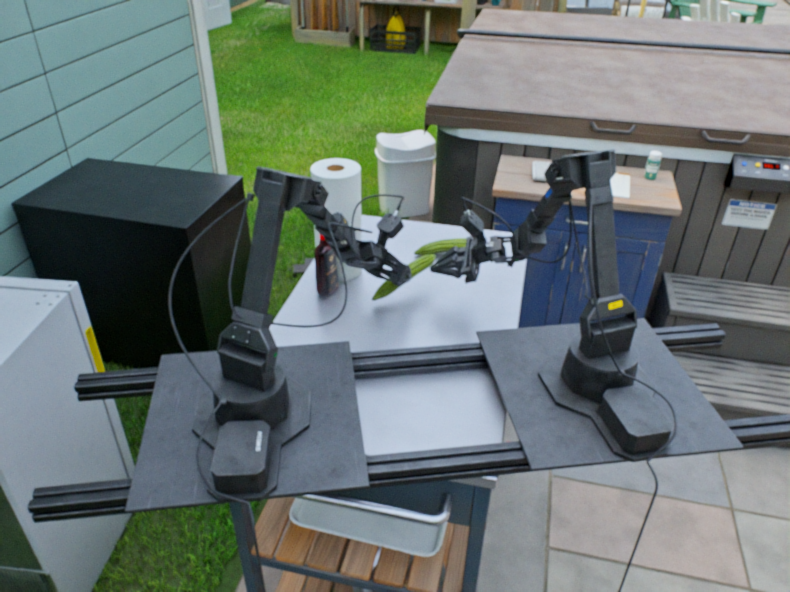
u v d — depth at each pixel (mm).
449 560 1440
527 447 1121
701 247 2696
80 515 1044
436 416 1246
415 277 1652
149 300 2475
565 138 2566
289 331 1462
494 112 2571
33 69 2452
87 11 2691
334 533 1469
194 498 1027
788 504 2182
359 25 7280
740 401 2316
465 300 1569
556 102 2630
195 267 2342
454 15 6990
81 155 2778
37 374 1564
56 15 2527
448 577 1407
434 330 1470
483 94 2706
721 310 2447
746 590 1928
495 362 1307
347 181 1485
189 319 2476
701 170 2525
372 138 4898
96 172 2613
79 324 1736
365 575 1409
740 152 2434
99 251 2402
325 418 1174
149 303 2484
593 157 1149
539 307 2636
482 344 1355
